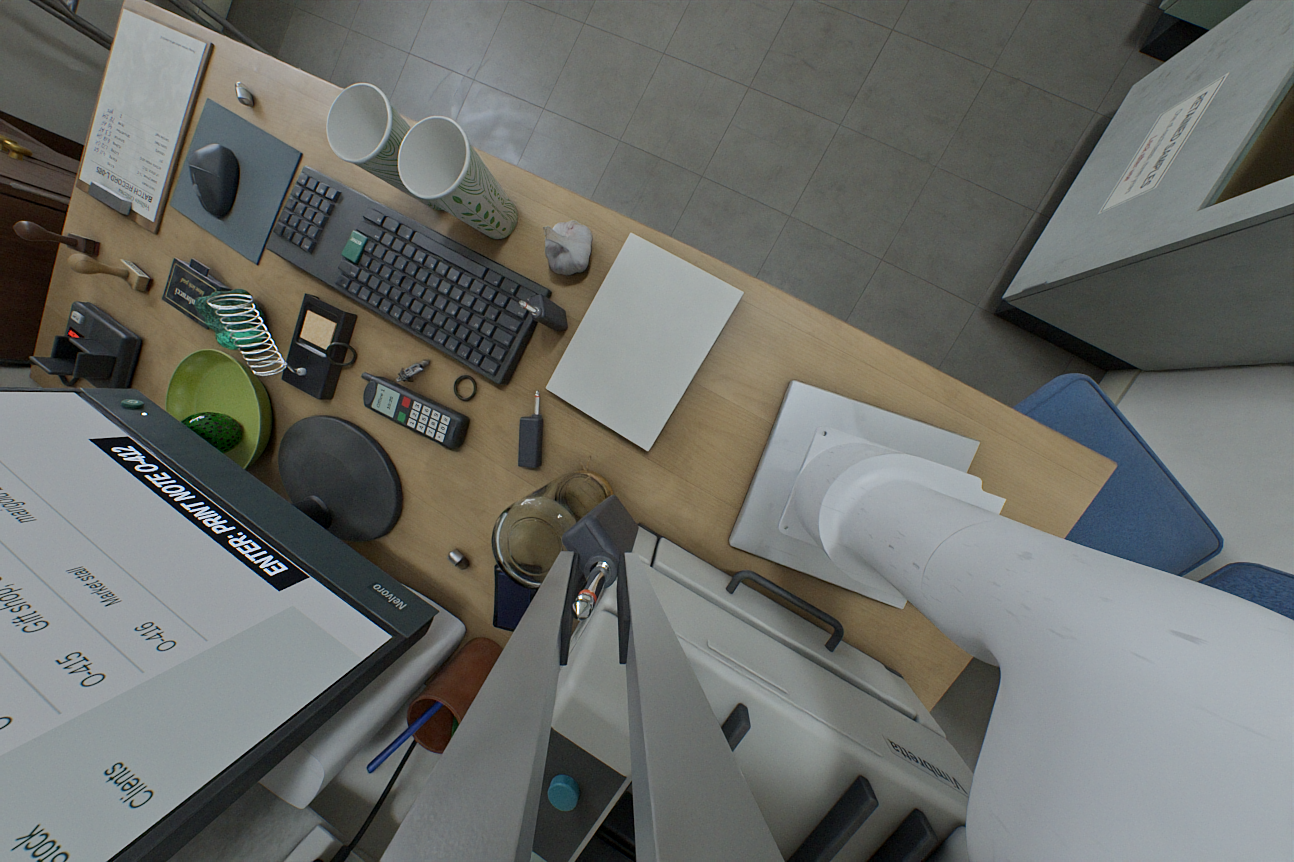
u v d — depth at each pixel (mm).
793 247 1029
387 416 421
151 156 483
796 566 356
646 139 1080
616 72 1081
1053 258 765
